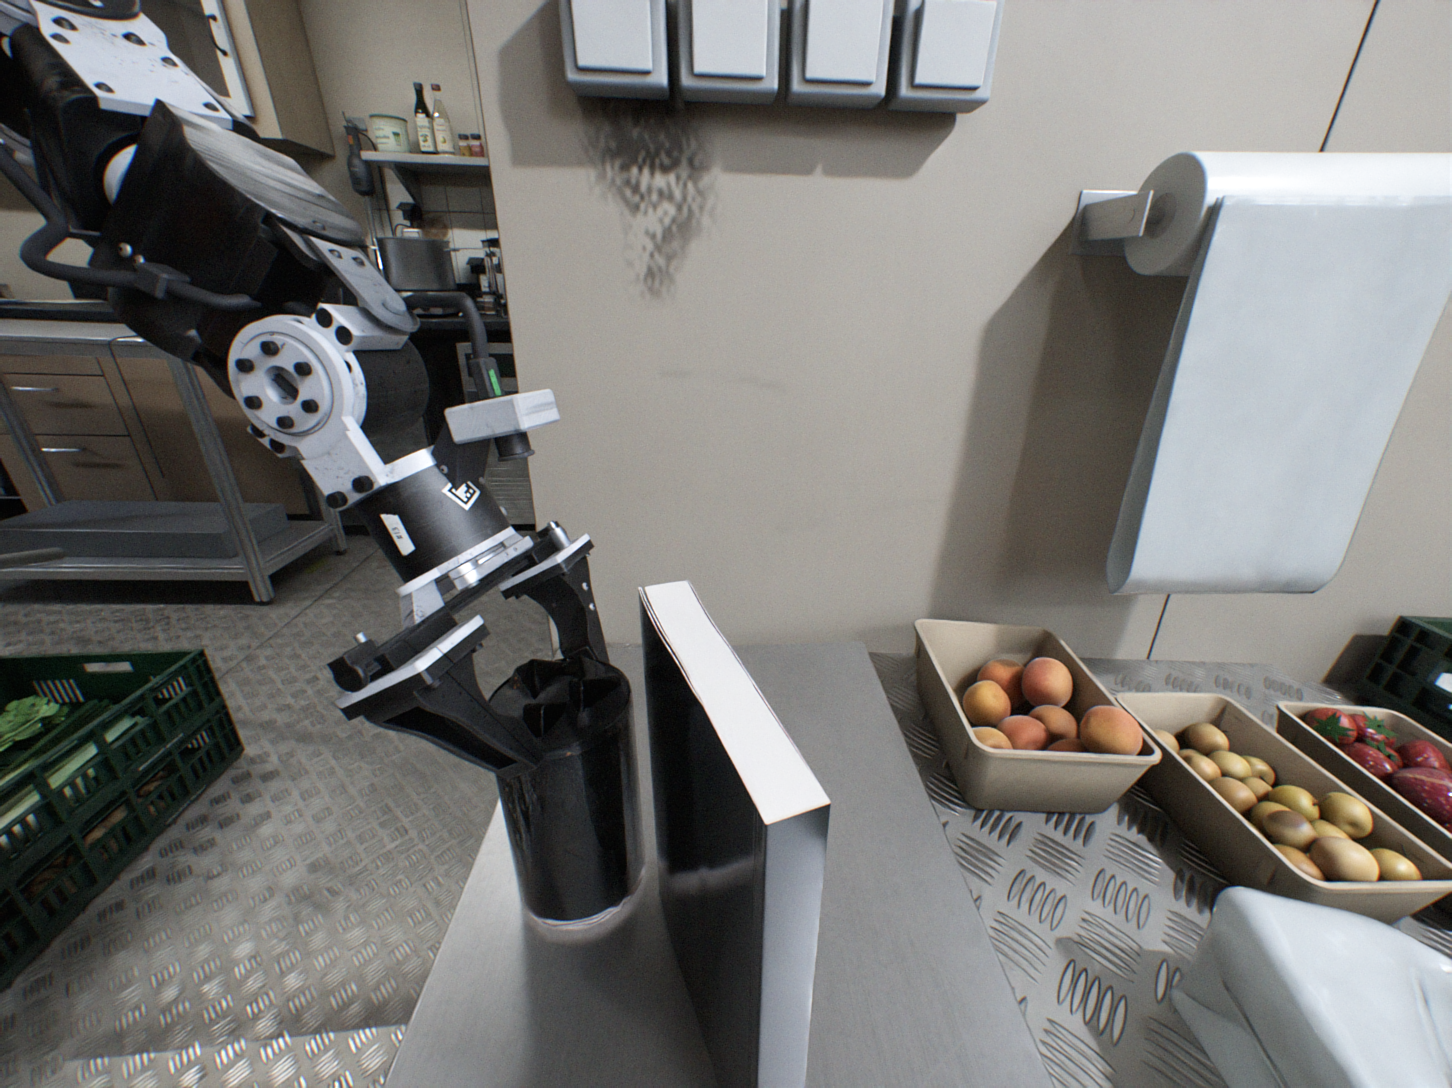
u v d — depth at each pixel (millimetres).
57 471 2513
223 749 1417
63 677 1353
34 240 258
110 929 1094
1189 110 497
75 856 1151
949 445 594
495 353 2472
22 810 1101
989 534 636
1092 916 404
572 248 499
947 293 537
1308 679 753
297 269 271
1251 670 720
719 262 513
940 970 321
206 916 1113
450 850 1241
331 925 1097
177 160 247
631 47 411
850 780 444
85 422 2447
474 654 1886
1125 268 541
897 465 597
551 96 458
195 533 2099
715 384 552
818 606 653
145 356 1791
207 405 1880
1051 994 356
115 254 273
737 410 563
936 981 316
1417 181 435
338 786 1390
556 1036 290
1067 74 480
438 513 271
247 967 1034
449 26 2501
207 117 279
